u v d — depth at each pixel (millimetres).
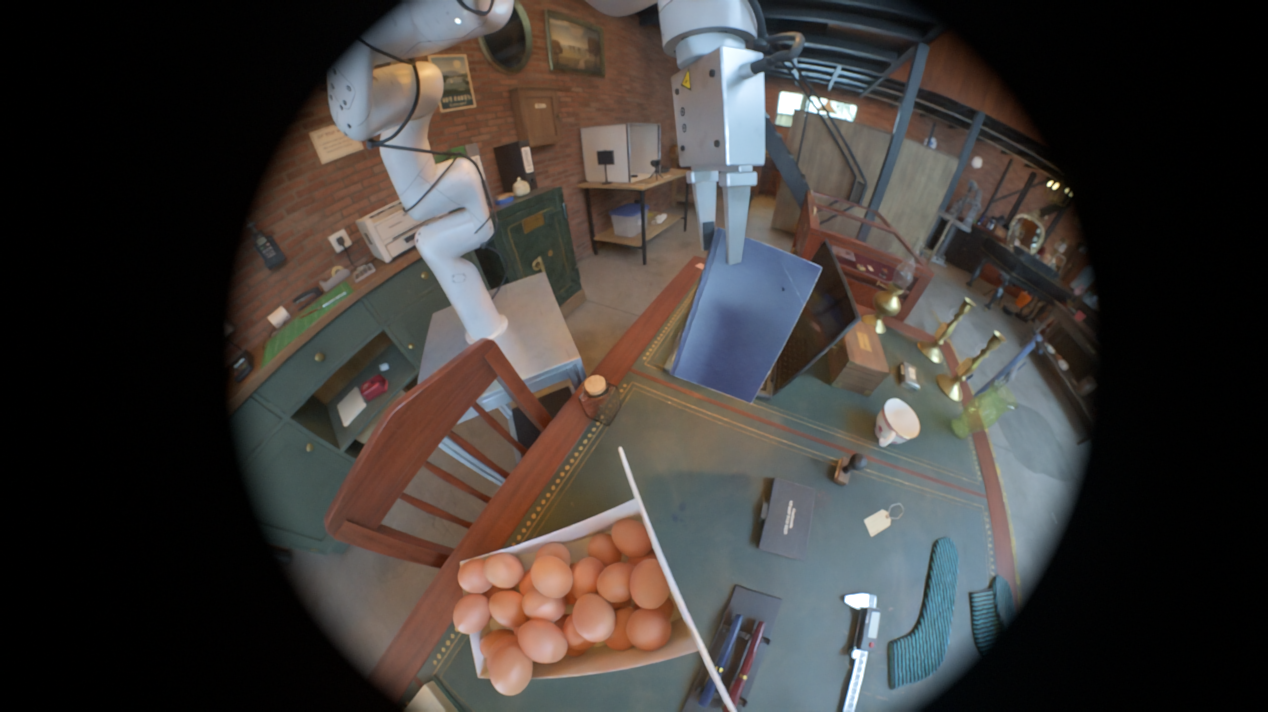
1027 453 906
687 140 188
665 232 3040
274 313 459
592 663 162
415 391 282
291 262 506
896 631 185
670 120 2870
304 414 540
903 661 150
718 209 3862
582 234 2391
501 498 343
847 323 314
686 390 498
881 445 367
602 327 1791
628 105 2090
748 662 186
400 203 832
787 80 3223
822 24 1358
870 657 171
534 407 502
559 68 1254
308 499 491
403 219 723
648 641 159
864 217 1167
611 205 2607
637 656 158
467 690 143
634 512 280
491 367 399
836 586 251
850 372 455
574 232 2281
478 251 1249
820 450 404
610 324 1813
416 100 179
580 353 1619
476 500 963
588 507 347
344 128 133
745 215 203
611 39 1443
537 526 321
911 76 1018
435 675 144
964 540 244
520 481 366
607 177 1983
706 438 429
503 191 1454
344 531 167
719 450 414
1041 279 1460
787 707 148
